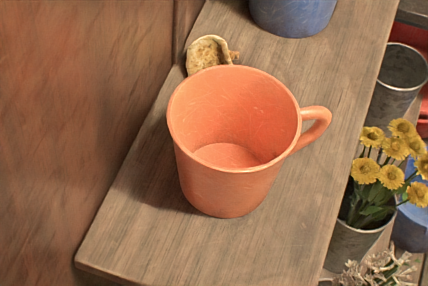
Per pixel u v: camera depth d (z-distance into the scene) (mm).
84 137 629
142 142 789
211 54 825
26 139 505
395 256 1787
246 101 739
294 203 757
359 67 869
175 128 706
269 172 668
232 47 875
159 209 744
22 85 470
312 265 718
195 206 741
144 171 768
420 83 1520
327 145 801
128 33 656
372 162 1189
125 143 770
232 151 786
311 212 752
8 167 491
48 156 558
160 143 790
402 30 2230
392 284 1027
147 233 727
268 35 890
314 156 792
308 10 844
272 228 739
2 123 459
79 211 685
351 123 820
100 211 738
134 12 653
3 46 427
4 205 505
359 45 889
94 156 676
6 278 554
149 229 730
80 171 649
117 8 604
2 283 549
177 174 769
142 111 797
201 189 695
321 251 727
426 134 2100
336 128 815
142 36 703
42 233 602
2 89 444
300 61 869
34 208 565
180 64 855
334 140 806
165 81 840
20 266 575
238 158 781
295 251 725
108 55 621
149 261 710
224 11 909
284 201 757
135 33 677
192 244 723
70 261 709
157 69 801
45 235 611
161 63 810
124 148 772
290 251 725
